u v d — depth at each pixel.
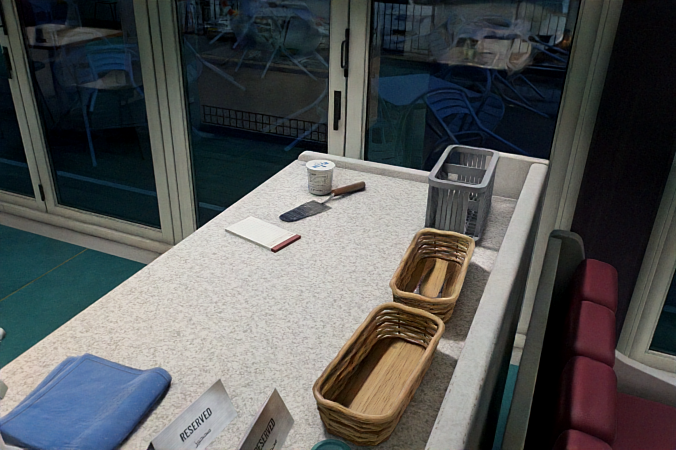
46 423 0.731
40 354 0.865
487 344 0.753
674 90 1.706
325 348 0.893
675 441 1.318
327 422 0.728
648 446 1.303
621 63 1.731
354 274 1.084
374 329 0.887
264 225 1.234
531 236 1.156
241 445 0.660
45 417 0.740
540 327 1.070
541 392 1.236
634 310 2.077
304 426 0.754
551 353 1.315
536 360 0.988
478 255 1.158
